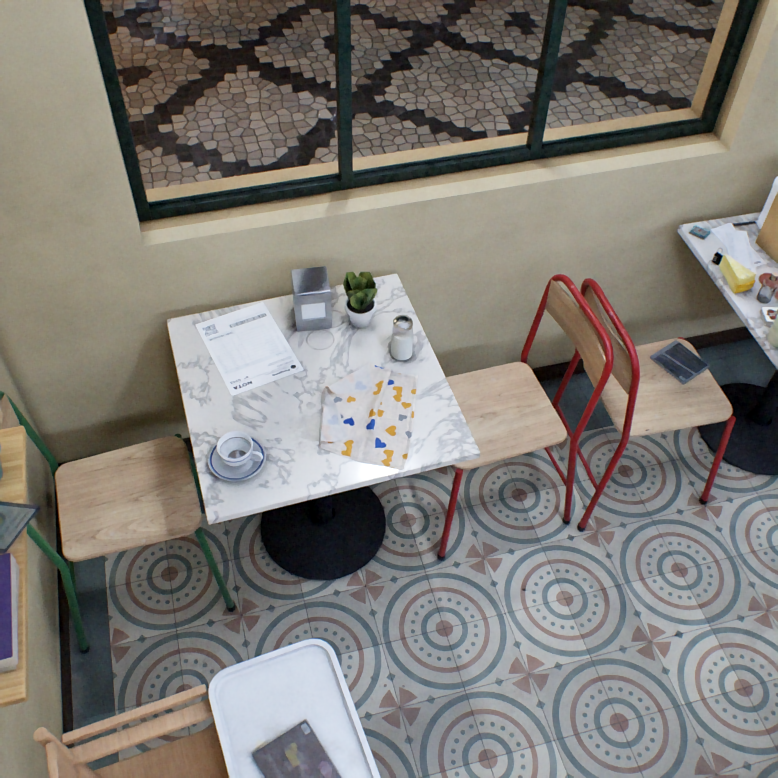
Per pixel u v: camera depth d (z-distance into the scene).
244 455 2.123
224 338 2.466
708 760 2.444
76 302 2.492
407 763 2.434
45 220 2.264
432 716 2.519
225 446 2.181
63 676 2.512
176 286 2.542
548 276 2.925
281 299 2.571
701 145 2.726
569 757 2.447
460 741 2.474
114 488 2.478
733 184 2.823
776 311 2.527
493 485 3.036
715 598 2.764
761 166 2.794
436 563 2.838
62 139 2.107
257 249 2.517
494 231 2.705
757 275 2.650
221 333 2.478
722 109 2.701
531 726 2.502
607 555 2.861
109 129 2.119
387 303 2.562
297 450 2.217
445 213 2.599
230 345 2.448
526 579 2.803
